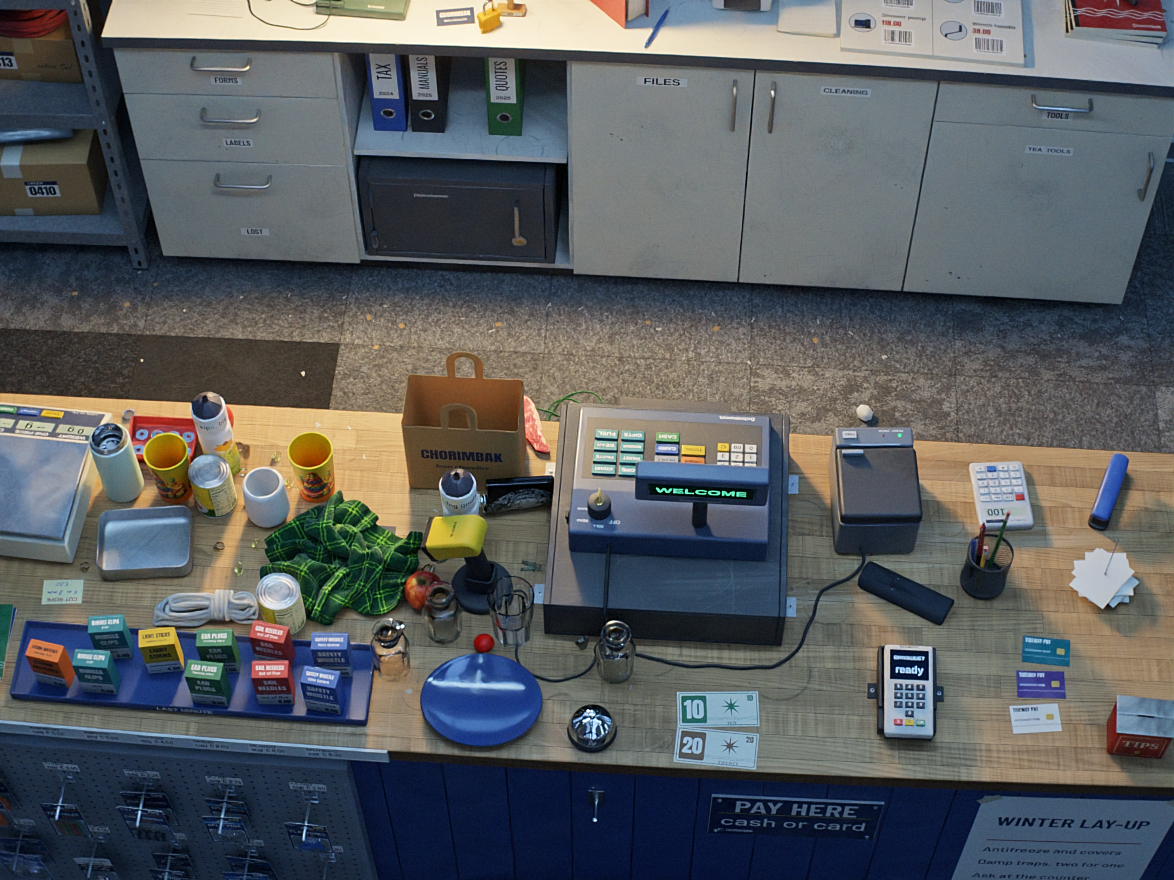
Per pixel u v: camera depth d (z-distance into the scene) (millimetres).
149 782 3716
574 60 4548
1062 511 3820
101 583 3738
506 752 3549
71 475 3760
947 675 3629
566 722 3581
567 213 5291
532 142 4921
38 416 3887
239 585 3736
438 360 5164
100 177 5241
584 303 5264
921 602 3688
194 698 3581
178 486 3785
